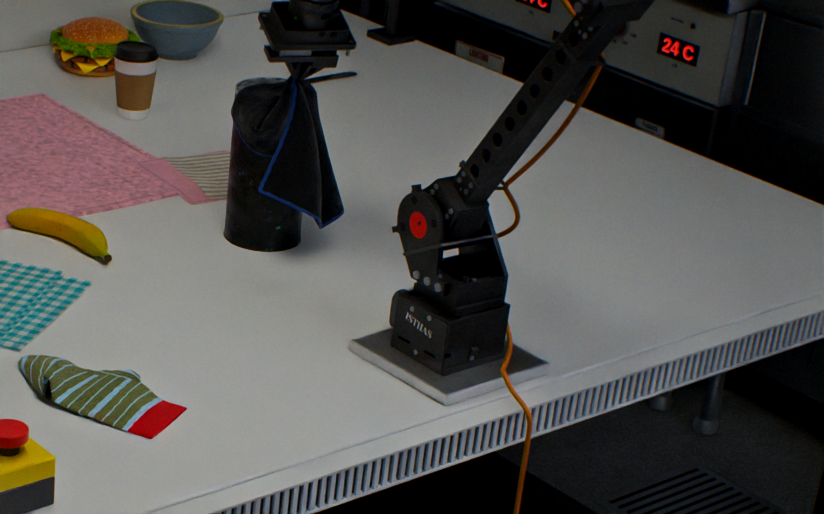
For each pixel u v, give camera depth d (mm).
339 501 2041
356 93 3093
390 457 2068
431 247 2164
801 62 3598
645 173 2853
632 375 2274
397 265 2494
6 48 3168
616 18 1911
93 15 3246
